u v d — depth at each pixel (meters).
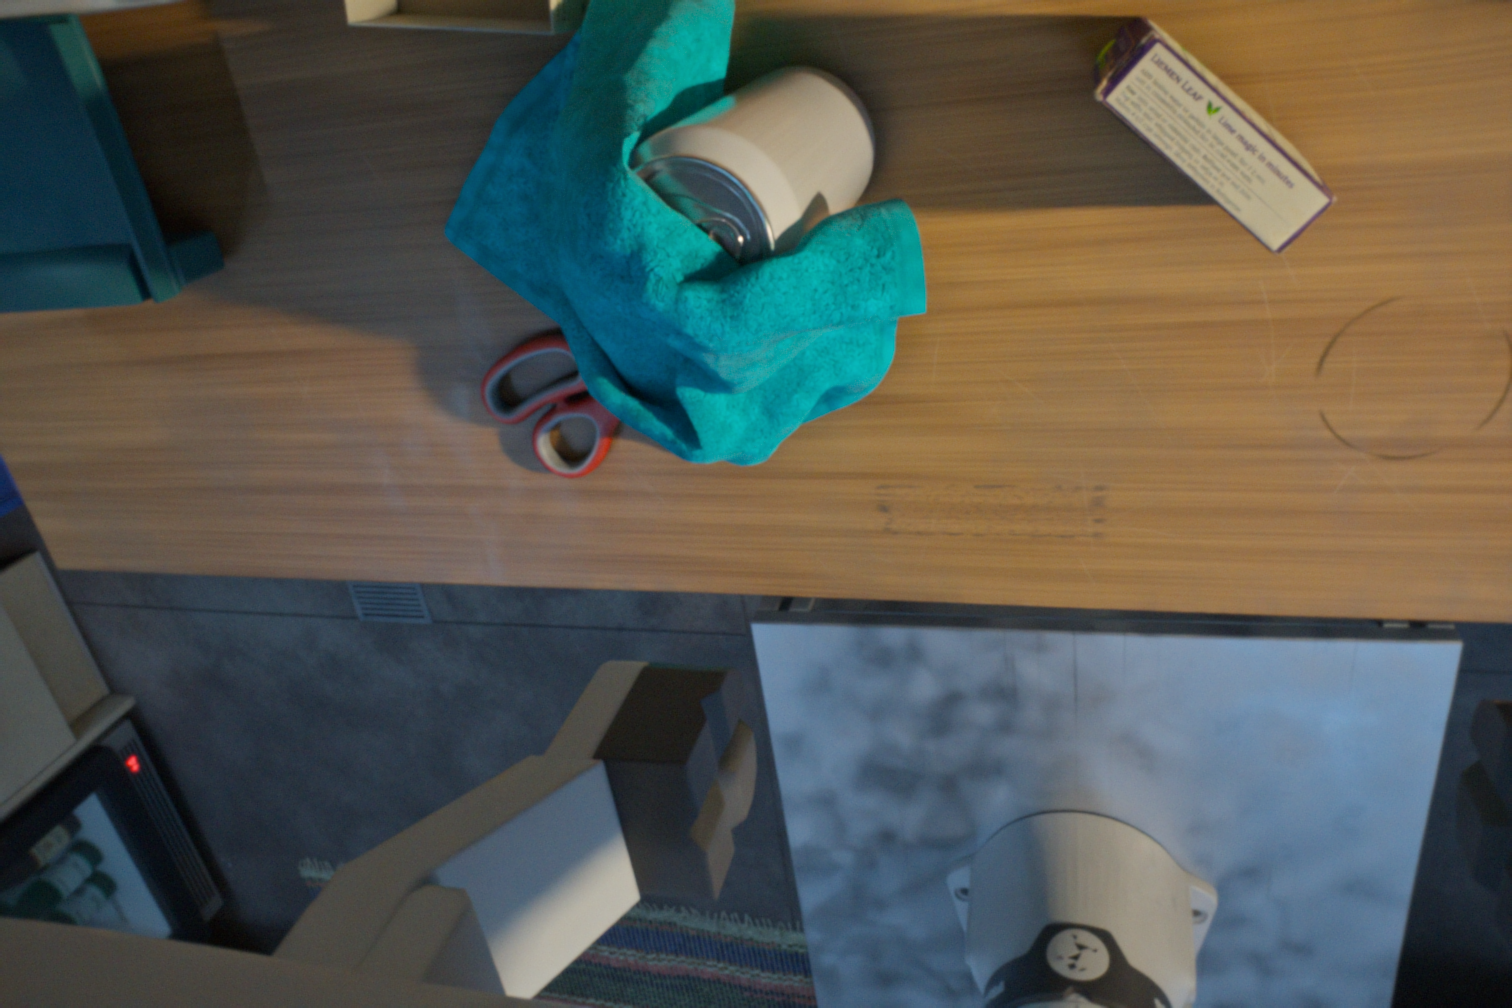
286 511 0.646
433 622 1.858
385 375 0.577
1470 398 0.439
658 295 0.313
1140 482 0.495
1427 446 0.453
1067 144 0.433
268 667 2.031
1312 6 0.387
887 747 0.749
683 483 0.561
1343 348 0.443
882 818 0.783
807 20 0.435
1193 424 0.475
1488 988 1.648
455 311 0.546
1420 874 1.578
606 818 0.099
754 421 0.474
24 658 1.953
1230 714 0.663
